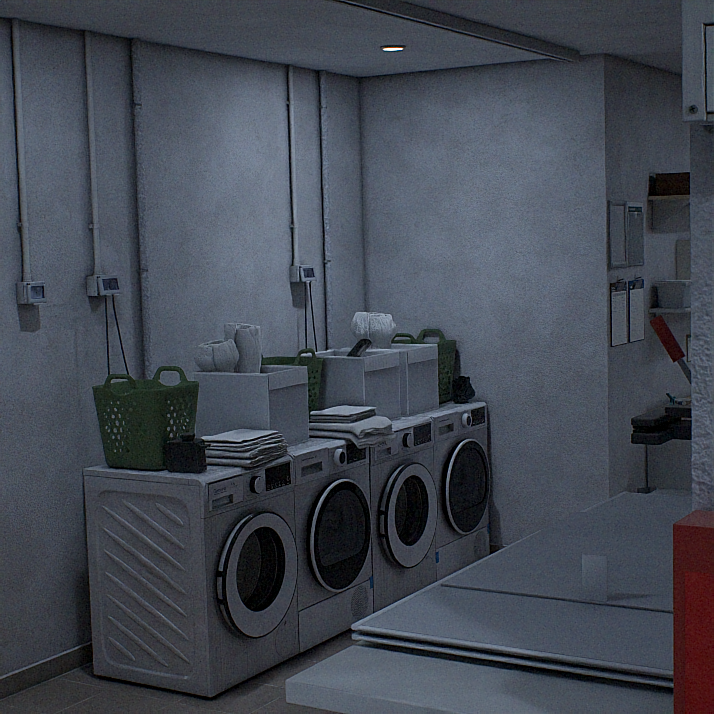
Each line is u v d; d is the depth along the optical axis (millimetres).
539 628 1135
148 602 5091
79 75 5348
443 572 6563
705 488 884
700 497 886
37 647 5219
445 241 7013
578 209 6609
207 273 6095
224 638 5031
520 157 6746
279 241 6583
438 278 7055
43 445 5225
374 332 6585
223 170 6180
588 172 6564
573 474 6753
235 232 6271
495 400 6945
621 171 6709
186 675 5025
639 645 1080
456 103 6906
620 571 1305
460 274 6984
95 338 5466
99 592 5216
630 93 6798
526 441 6874
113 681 5233
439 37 5821
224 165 6186
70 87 5305
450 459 6548
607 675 1040
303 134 6743
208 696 4971
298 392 5674
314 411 5914
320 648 5589
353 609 5836
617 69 6629
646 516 1579
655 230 7176
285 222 6624
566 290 6682
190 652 5004
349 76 7108
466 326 6994
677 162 7475
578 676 1070
